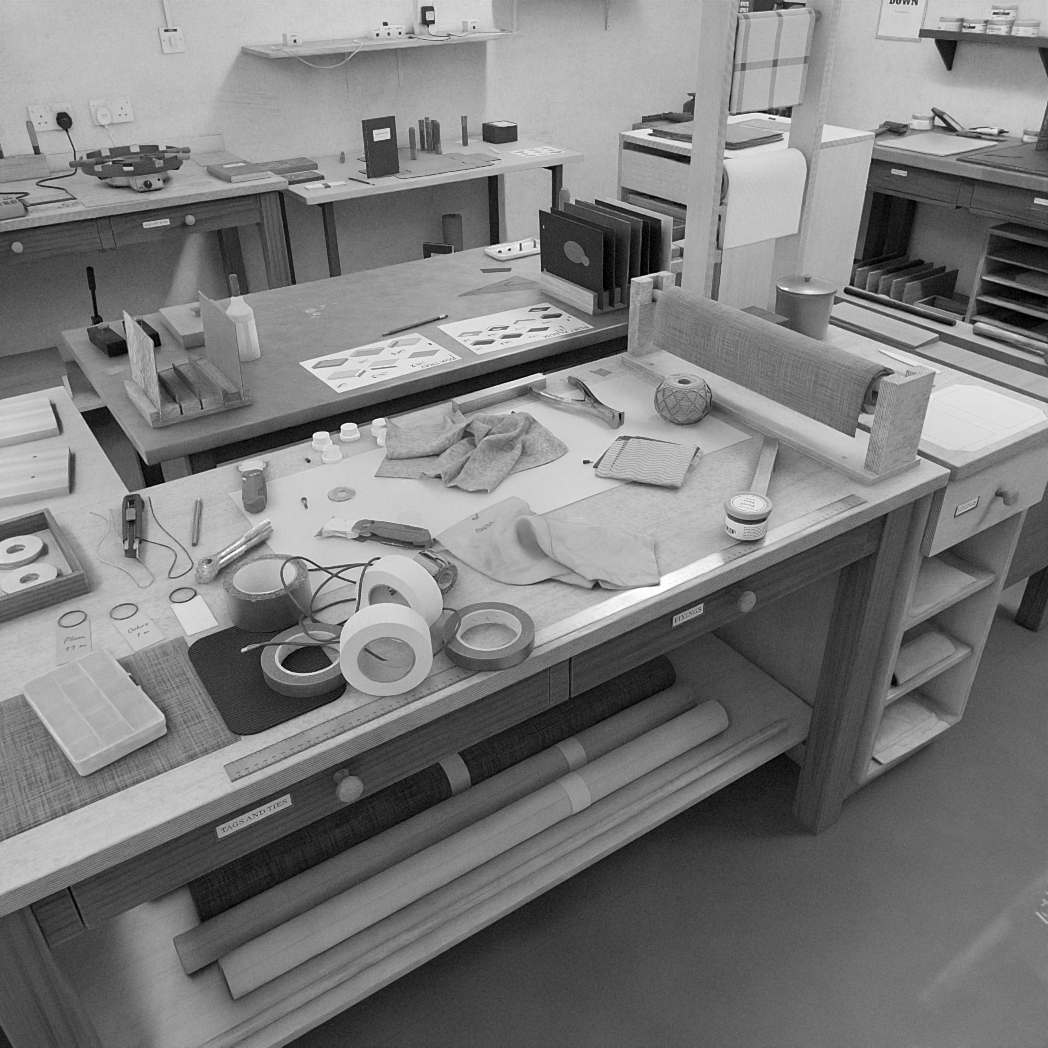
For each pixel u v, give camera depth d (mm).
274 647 1139
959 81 3939
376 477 1534
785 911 1806
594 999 1664
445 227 4305
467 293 2217
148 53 3495
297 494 1492
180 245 3857
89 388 3476
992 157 3409
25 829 940
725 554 1328
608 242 2018
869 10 4179
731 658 2068
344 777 1095
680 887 1855
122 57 3455
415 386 1807
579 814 1711
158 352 1938
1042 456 1712
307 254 4171
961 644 2018
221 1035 1358
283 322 2074
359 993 1430
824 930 1770
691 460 1550
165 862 1016
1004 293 3638
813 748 1870
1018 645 2455
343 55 3883
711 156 1807
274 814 1072
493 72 4278
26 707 1090
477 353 1899
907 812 2001
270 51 3476
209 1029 1387
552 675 1245
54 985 1001
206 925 1465
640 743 1765
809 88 1895
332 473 1548
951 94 3985
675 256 2335
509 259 2440
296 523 1419
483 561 1322
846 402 1503
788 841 1944
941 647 1962
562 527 1366
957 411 1703
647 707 1855
